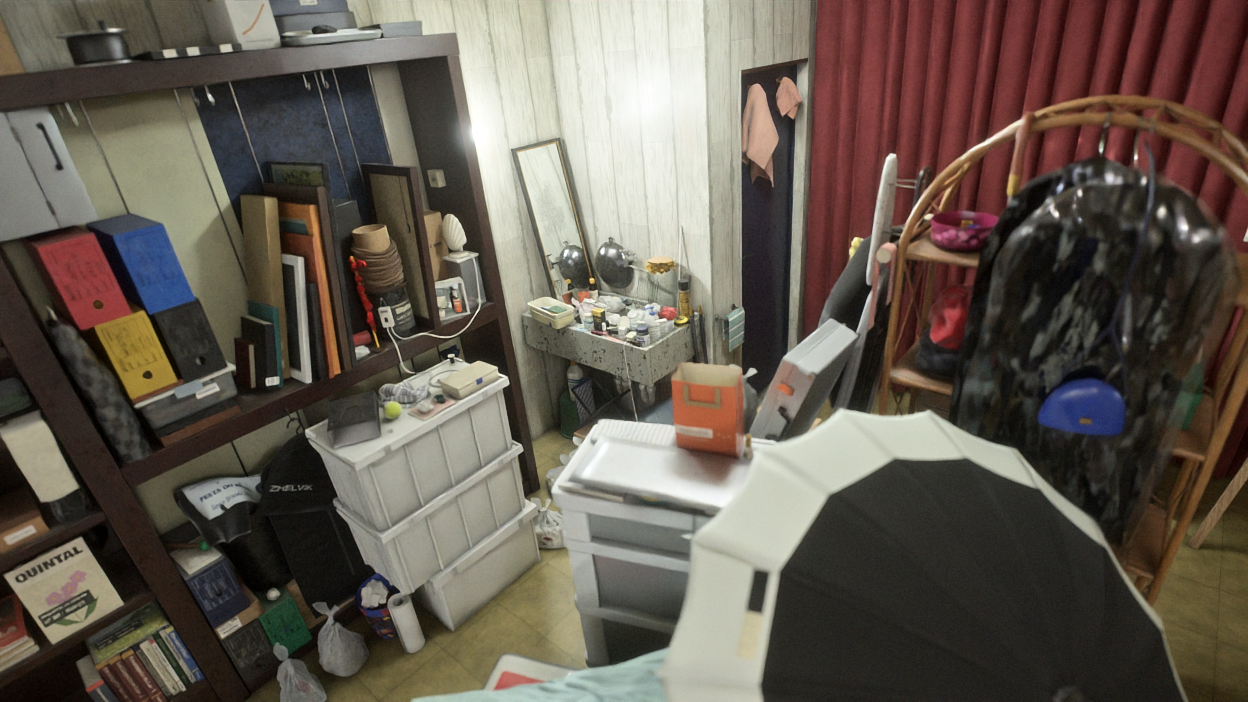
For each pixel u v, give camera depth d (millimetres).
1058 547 1245
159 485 2376
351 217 2526
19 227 1695
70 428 1829
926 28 3043
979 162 3143
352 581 2681
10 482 2033
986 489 1300
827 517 1208
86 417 1853
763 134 3210
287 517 2366
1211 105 2493
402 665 2551
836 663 1049
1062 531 1303
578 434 3712
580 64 3199
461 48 2901
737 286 3447
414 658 2576
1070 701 2156
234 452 2559
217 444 2157
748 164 3385
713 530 1229
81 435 1854
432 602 2683
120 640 2102
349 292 2598
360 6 2518
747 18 2910
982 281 1587
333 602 2635
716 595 1154
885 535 1170
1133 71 2584
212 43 2056
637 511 1680
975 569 1140
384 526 2280
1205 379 2717
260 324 2271
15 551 1806
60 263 1721
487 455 2587
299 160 2472
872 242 1945
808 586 1119
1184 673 2197
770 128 3202
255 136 2334
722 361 3526
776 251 3872
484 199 2742
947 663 1036
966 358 1707
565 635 2612
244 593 2434
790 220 3876
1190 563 2617
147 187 2122
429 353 3160
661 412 3605
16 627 1914
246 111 2290
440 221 2795
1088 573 1244
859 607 1087
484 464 2587
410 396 2412
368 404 2293
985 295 1596
